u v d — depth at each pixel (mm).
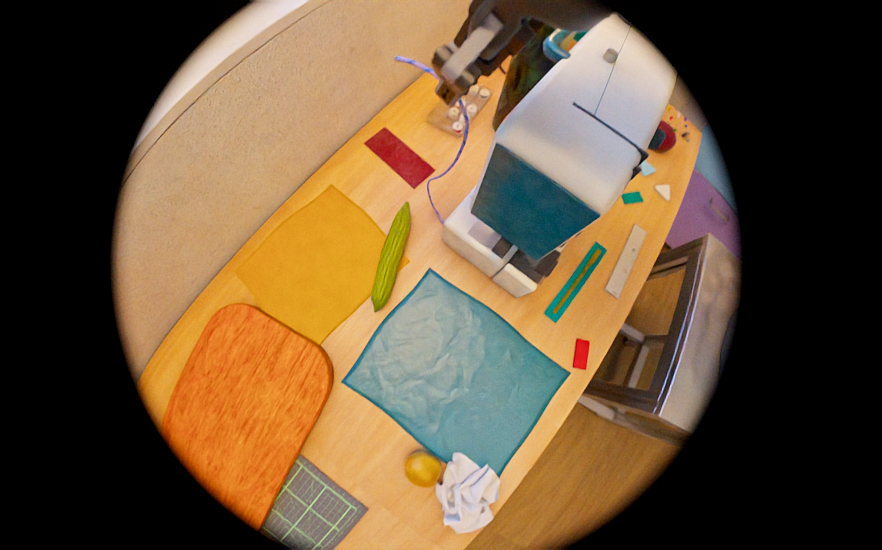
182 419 390
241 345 425
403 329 458
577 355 446
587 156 199
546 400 430
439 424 421
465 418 423
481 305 469
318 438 413
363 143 552
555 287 479
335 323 460
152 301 391
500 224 311
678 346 428
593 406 980
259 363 417
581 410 1102
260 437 387
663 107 219
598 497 1000
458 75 137
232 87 307
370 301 470
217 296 470
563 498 1006
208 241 430
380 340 453
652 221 514
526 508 999
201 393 403
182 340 448
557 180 209
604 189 196
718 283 444
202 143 321
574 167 200
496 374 441
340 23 364
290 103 396
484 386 436
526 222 273
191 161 323
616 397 514
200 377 410
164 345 445
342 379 438
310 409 399
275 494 365
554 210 230
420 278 481
